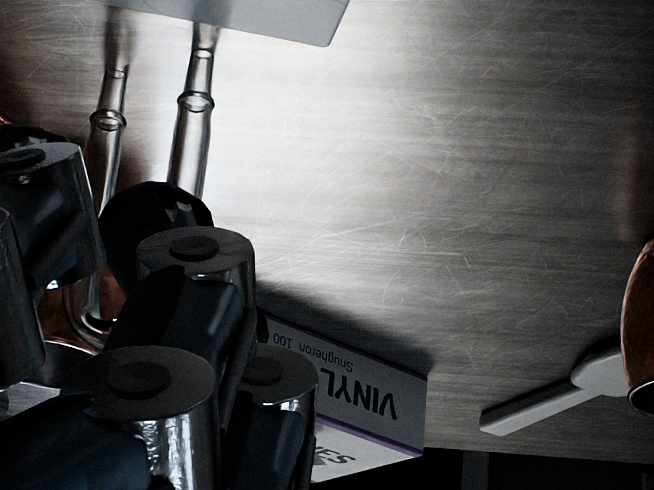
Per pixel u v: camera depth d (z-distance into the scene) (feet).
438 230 2.930
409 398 3.594
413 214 2.878
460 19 2.276
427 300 3.240
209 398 0.514
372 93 2.495
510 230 2.898
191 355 0.540
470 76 2.417
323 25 2.212
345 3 2.156
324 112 2.566
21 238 0.496
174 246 0.629
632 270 2.863
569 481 10.477
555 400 3.591
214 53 2.432
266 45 2.396
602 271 3.022
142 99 2.589
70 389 0.520
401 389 3.586
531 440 4.004
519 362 3.510
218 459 0.531
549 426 3.890
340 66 2.430
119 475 0.496
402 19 2.292
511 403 3.740
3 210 0.479
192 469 0.516
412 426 3.575
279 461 0.634
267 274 3.201
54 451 0.491
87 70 2.520
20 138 0.609
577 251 2.951
